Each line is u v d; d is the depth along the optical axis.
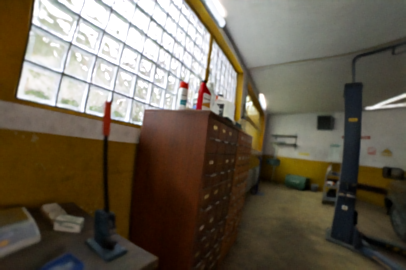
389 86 3.306
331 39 2.244
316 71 3.333
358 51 2.354
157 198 1.118
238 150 1.682
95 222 0.520
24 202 0.636
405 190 2.279
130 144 1.218
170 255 1.024
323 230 2.493
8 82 0.652
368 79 3.121
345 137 2.299
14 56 0.661
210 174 1.112
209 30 2.465
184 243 0.989
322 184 5.818
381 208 4.147
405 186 2.306
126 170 1.200
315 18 1.940
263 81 4.582
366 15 1.813
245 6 2.047
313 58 2.885
